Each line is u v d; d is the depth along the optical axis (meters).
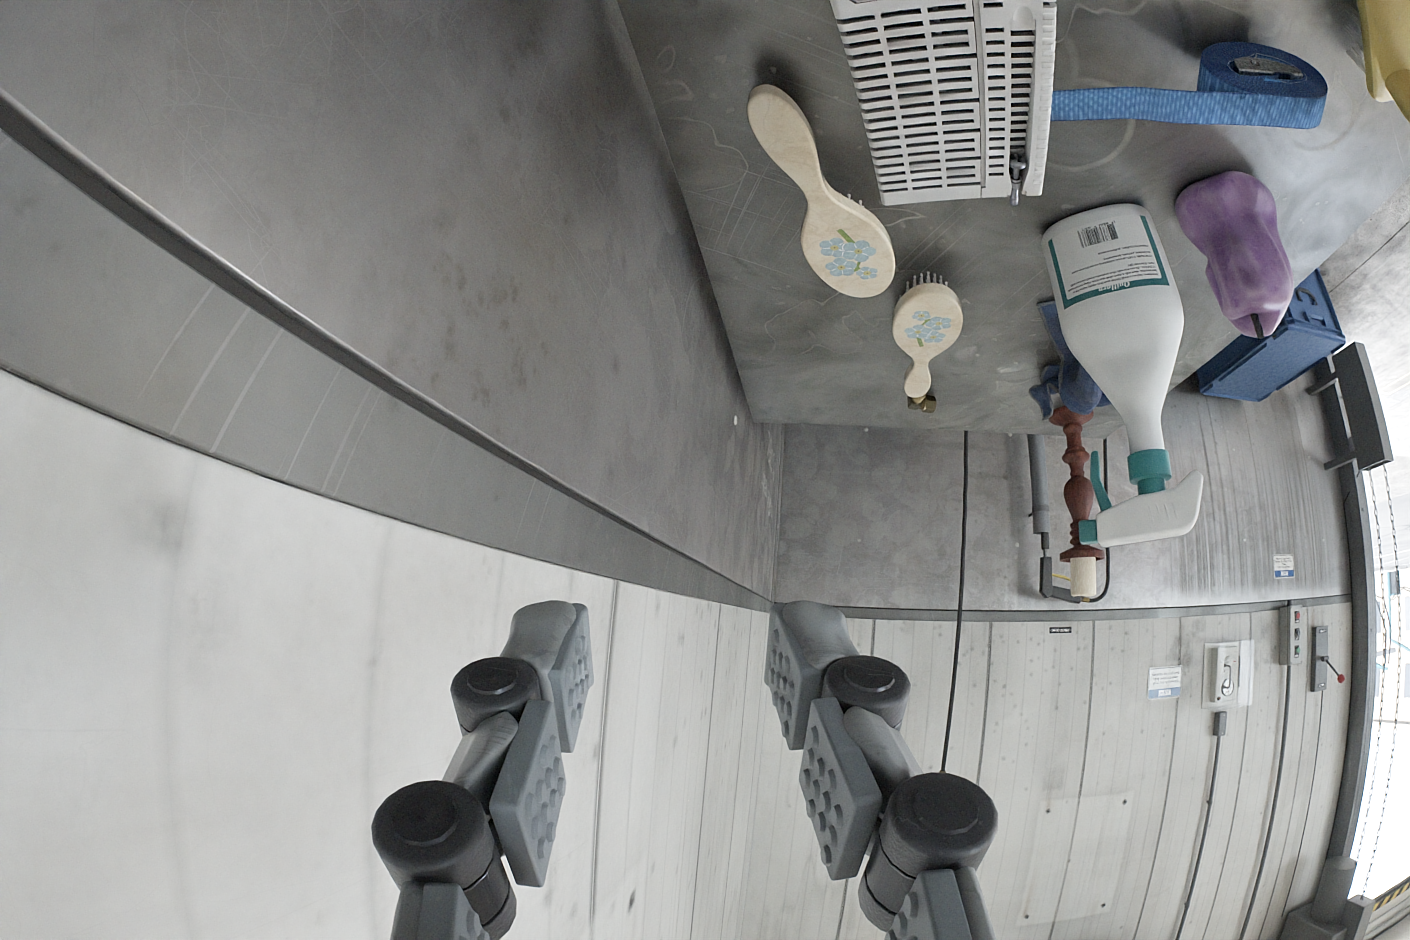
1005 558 1.652
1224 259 0.258
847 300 0.534
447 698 0.168
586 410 0.285
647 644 0.407
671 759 0.487
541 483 0.236
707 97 0.305
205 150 0.065
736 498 0.836
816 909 1.445
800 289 0.525
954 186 0.189
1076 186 0.318
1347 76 0.112
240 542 0.091
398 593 0.147
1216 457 1.559
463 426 0.183
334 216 0.109
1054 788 1.409
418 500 0.154
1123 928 1.168
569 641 0.081
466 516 0.180
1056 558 1.615
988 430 0.833
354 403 0.125
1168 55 0.183
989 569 1.654
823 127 0.321
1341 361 1.241
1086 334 0.333
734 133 0.336
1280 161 0.207
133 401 0.061
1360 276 0.952
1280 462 1.477
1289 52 0.130
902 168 0.185
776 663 0.088
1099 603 1.543
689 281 0.490
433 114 0.136
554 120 0.214
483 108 0.161
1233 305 0.257
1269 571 1.392
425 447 0.157
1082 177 0.308
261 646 0.094
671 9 0.237
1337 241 0.237
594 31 0.236
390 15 0.104
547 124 0.209
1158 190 0.291
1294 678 1.249
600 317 0.294
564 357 0.255
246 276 0.086
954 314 0.471
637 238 0.343
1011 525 1.676
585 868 0.277
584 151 0.250
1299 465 1.448
